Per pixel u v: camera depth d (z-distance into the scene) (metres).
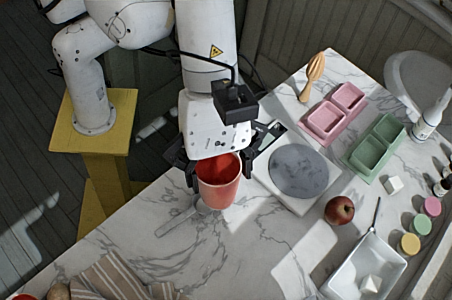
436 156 0.890
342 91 0.959
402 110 0.962
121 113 1.025
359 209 0.784
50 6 0.677
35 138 1.818
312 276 0.694
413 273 0.711
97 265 0.659
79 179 1.728
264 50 2.018
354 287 0.684
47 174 1.719
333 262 0.713
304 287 0.681
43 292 0.614
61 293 0.578
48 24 2.311
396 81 1.113
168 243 0.702
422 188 0.831
